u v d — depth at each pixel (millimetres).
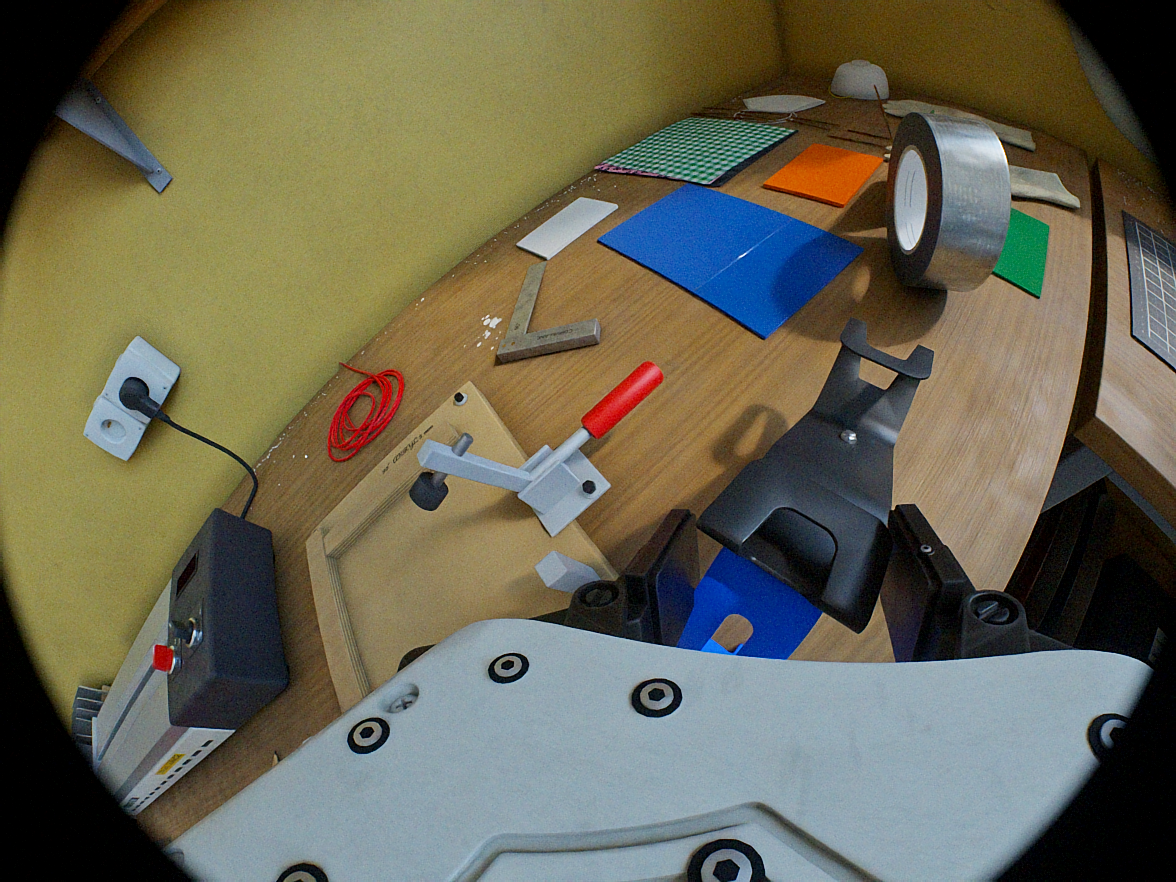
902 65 410
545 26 368
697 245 338
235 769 184
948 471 163
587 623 67
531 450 278
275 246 351
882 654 133
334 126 315
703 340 278
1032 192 213
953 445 168
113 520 312
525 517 222
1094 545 370
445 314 436
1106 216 165
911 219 224
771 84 583
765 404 232
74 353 206
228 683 168
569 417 282
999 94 296
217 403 389
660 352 286
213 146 236
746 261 304
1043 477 131
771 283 281
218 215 283
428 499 153
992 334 187
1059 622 364
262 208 315
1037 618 371
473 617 196
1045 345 162
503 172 482
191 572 226
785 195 345
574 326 317
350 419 396
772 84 581
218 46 172
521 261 439
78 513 258
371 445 354
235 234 309
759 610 92
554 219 465
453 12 300
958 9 243
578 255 401
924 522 66
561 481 205
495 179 482
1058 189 202
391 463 291
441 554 227
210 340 347
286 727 204
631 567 81
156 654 160
